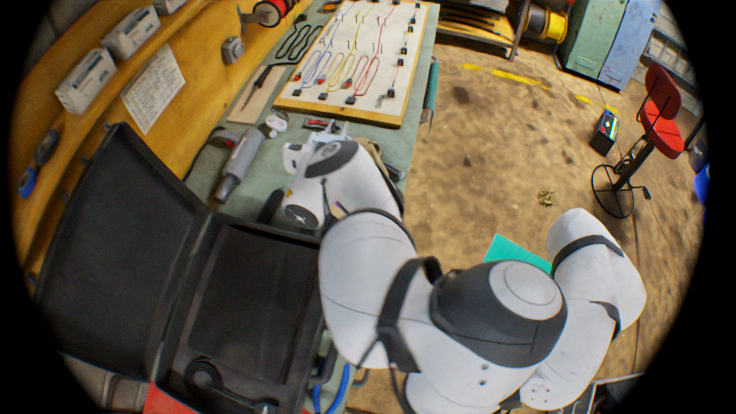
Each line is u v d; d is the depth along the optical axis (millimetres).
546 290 193
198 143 960
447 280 252
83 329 391
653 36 1980
